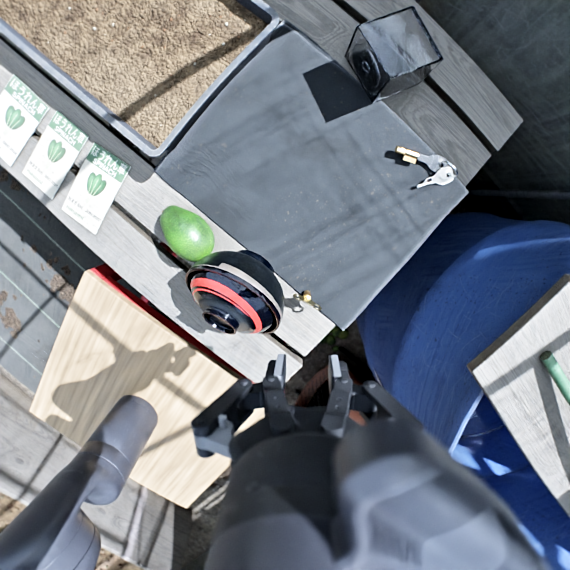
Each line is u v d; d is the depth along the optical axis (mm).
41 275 1176
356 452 72
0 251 1145
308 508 93
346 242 441
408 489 62
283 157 412
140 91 350
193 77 350
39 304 1208
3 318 1221
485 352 294
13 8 322
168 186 420
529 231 452
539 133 582
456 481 68
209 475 623
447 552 69
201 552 1627
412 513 64
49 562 276
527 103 541
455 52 374
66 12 322
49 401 580
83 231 432
